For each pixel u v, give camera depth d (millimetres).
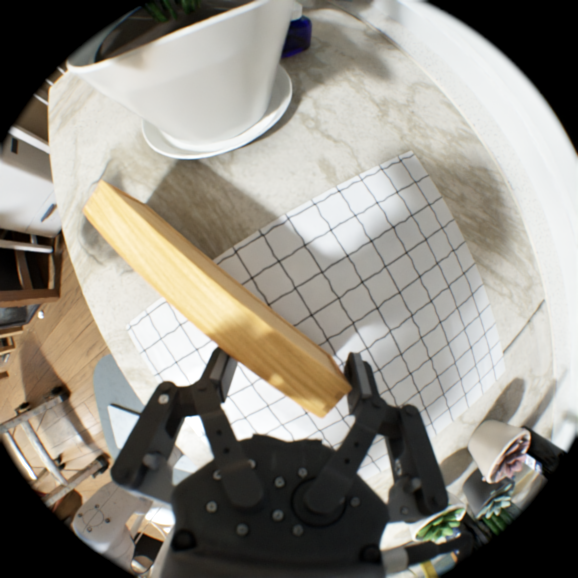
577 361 174
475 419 192
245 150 178
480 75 140
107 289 183
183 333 184
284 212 181
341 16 166
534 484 209
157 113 105
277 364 122
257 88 119
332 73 174
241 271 181
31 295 562
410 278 183
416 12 127
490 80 134
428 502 54
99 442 764
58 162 174
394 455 91
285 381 123
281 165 179
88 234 179
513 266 184
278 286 182
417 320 184
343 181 180
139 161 177
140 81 69
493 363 188
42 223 560
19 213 424
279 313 183
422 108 176
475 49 119
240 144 160
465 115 175
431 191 180
